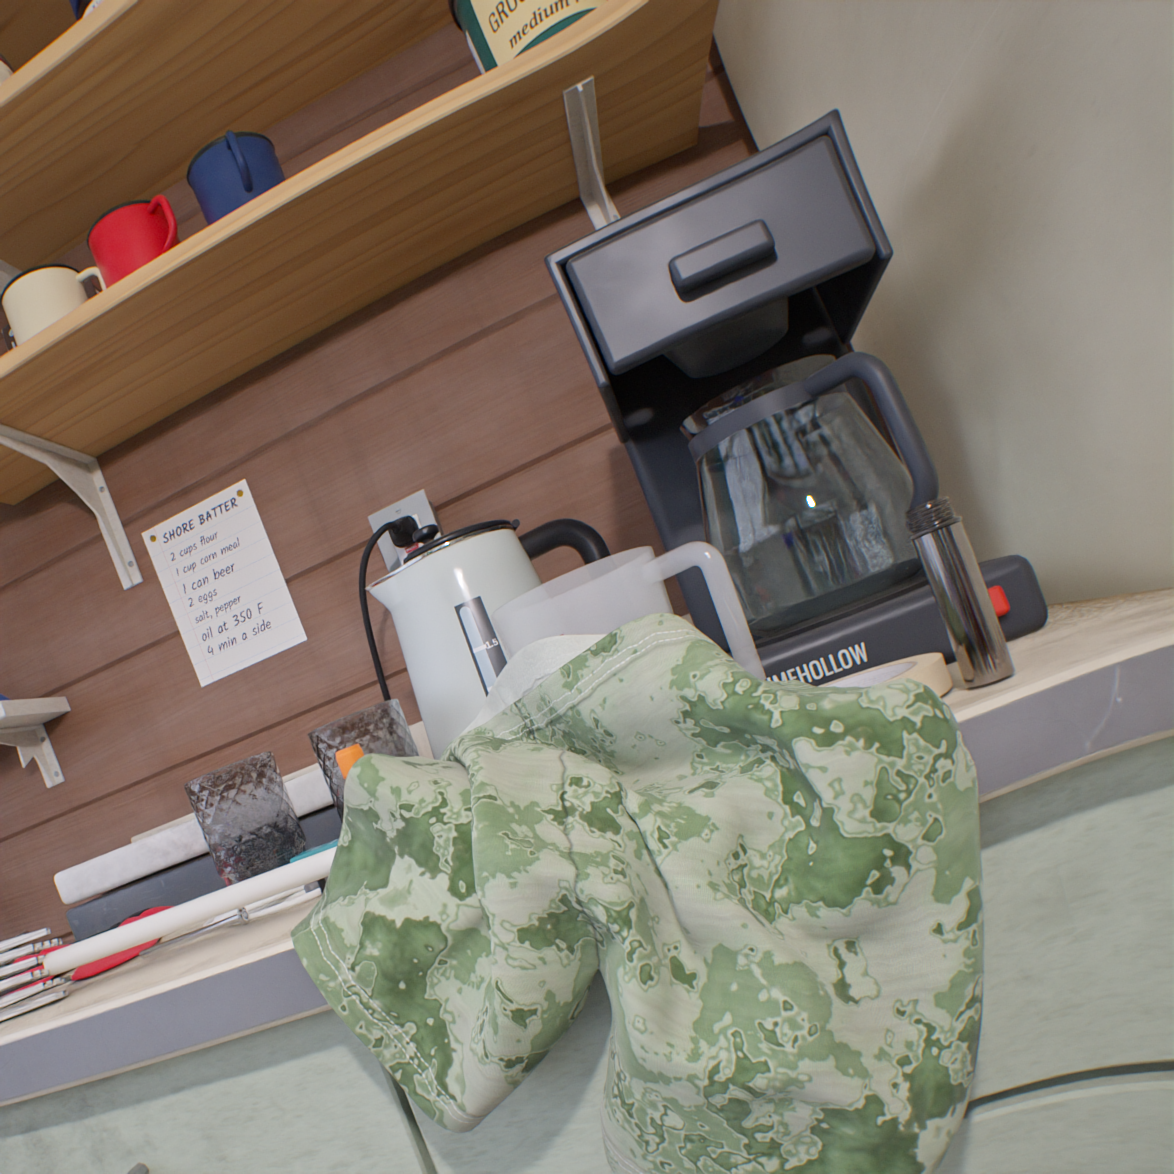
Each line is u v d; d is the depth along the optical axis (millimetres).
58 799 1159
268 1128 485
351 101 954
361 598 887
